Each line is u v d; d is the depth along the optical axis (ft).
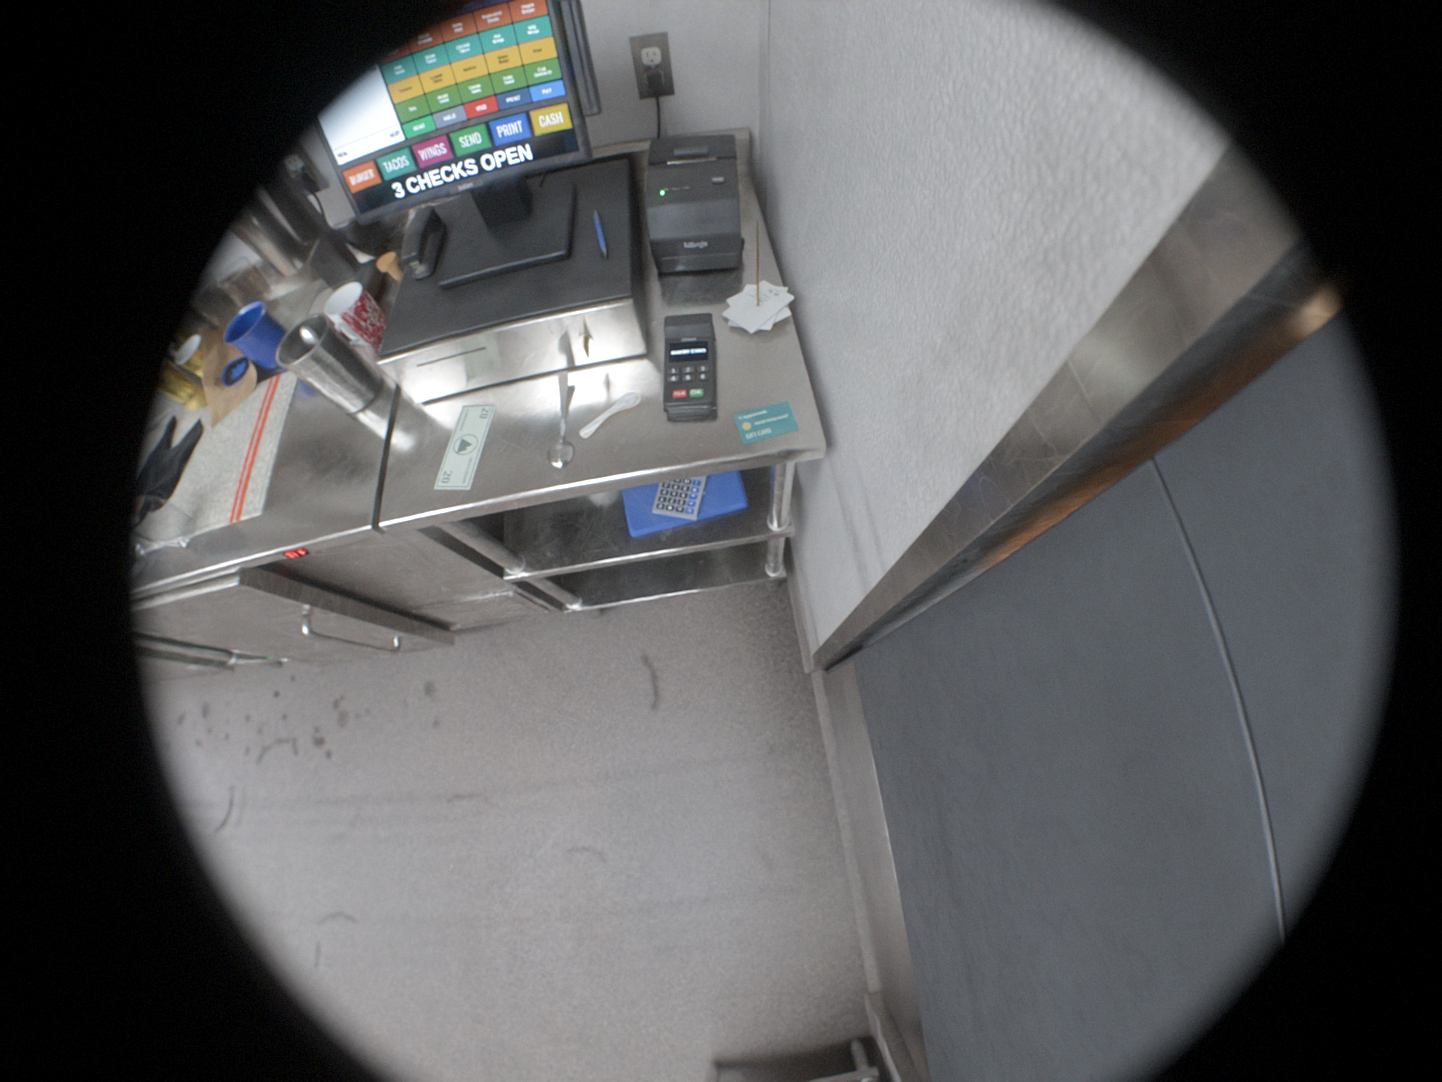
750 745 4.500
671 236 2.221
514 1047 3.488
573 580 4.255
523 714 4.555
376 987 3.569
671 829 4.244
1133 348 0.514
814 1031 3.639
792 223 2.234
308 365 1.777
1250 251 0.325
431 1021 3.506
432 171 1.505
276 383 2.260
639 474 2.054
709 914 3.999
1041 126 0.548
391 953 3.708
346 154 1.336
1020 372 0.783
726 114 2.429
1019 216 0.668
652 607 4.920
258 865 3.862
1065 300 0.626
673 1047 3.571
